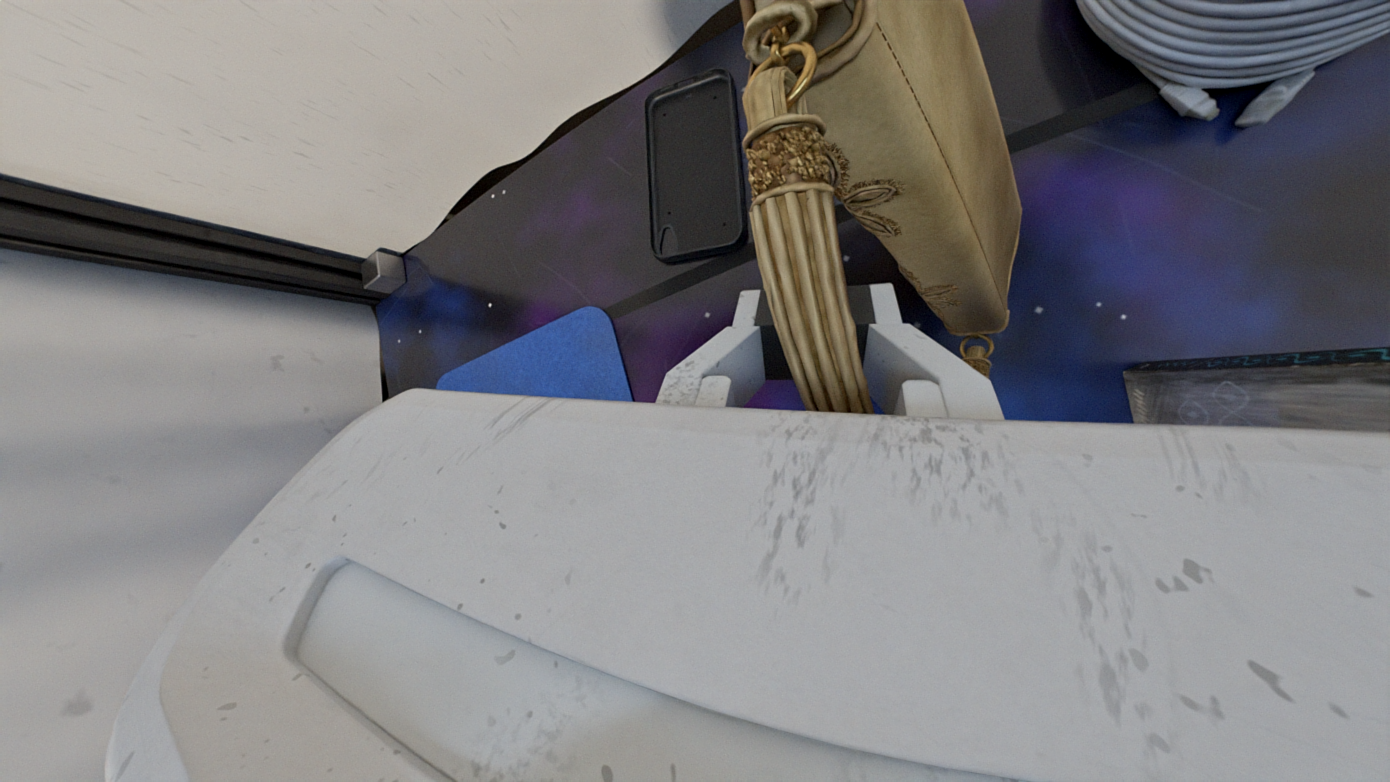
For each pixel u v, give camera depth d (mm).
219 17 184
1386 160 134
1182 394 143
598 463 56
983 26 213
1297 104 145
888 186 94
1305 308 144
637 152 325
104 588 217
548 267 365
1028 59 203
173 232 288
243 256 345
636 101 327
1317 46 128
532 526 51
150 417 278
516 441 64
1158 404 160
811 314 65
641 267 322
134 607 228
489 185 667
